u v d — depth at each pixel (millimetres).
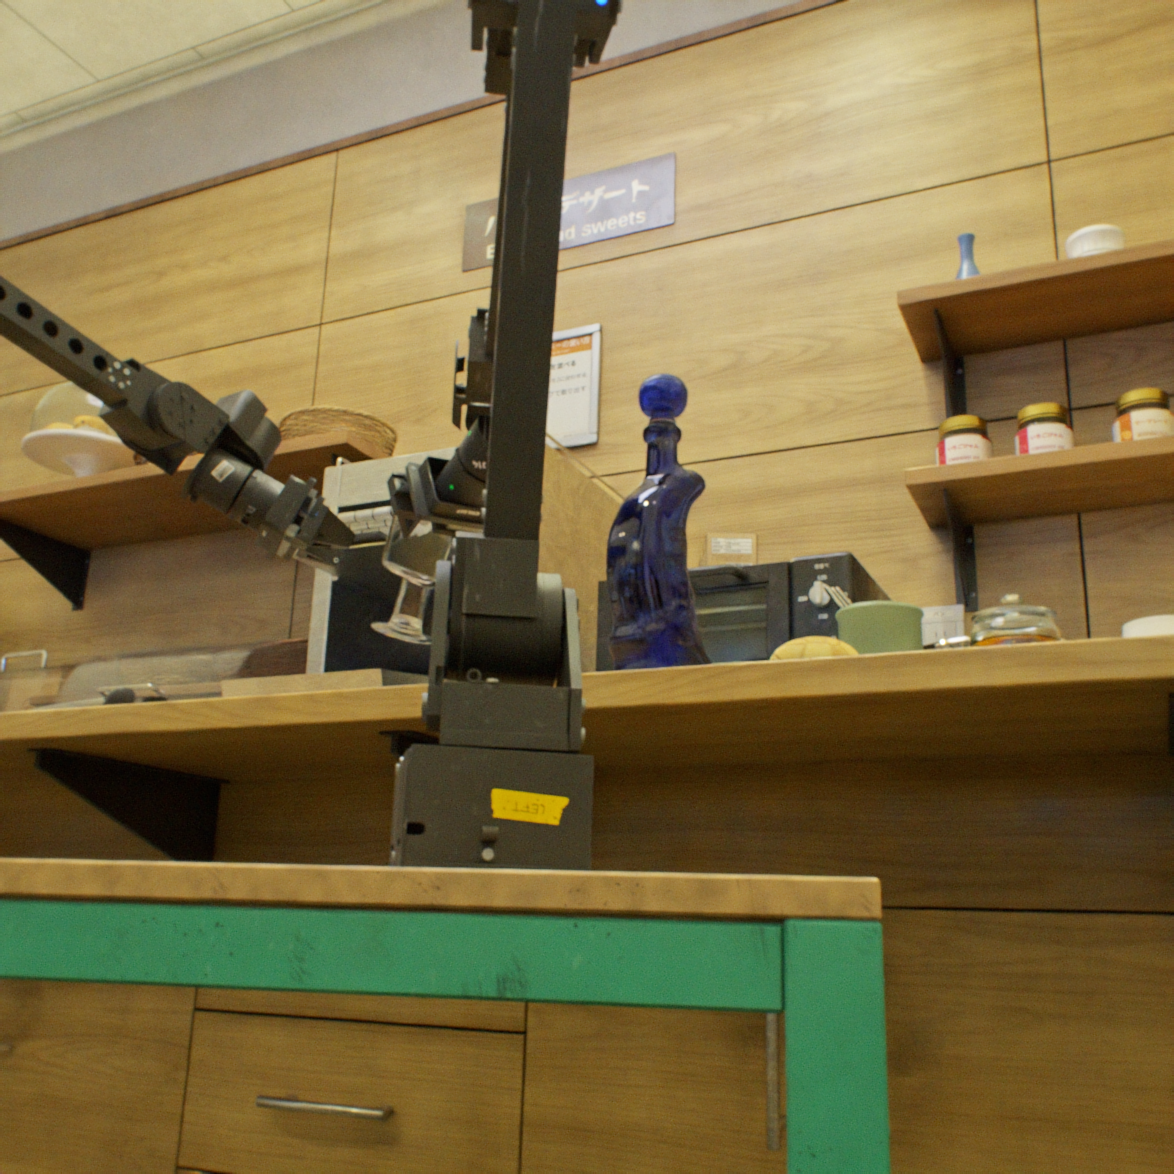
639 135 2289
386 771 1375
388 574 1775
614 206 2267
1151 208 1834
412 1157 1278
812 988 451
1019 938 1082
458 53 2552
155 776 1419
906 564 1854
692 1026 1187
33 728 1218
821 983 451
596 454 2146
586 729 1051
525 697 637
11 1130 1520
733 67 2236
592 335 2205
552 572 1714
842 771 1189
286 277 2600
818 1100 440
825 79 2143
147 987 1486
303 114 2711
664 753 1173
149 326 2750
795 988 452
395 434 2211
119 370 1148
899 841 1148
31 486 2322
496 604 681
